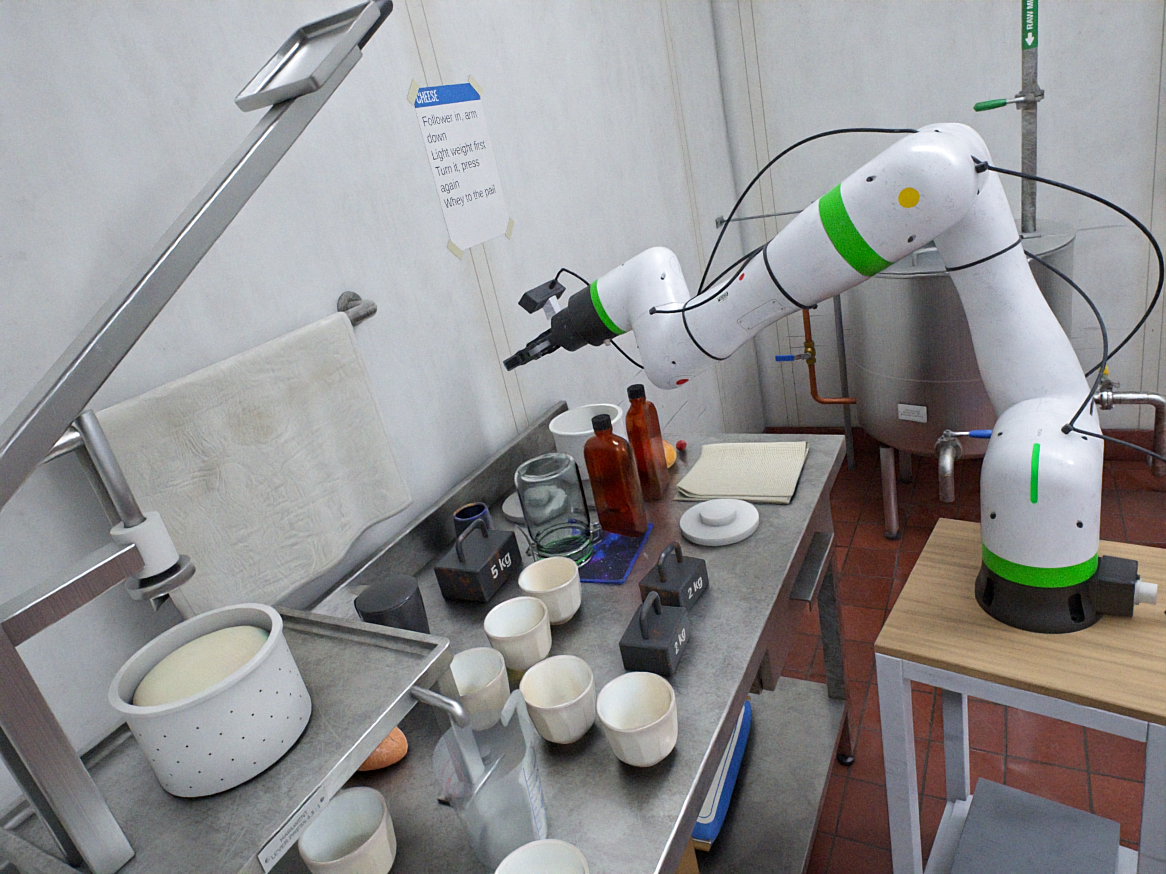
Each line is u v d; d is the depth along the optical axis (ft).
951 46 7.958
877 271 3.164
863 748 5.859
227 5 3.437
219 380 3.134
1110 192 7.857
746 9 8.691
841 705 5.447
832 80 8.592
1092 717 2.923
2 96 2.676
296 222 3.765
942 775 5.504
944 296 6.754
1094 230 8.054
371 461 3.870
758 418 10.450
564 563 3.711
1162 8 7.101
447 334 4.761
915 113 8.357
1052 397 3.451
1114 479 8.505
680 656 3.220
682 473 4.828
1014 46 7.719
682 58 8.085
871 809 5.369
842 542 8.447
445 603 3.993
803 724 5.358
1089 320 8.418
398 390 4.385
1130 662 3.002
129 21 3.058
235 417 3.200
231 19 3.454
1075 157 7.869
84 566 2.050
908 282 6.887
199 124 3.319
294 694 2.408
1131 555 3.581
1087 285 8.290
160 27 3.168
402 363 4.413
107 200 2.984
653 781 2.668
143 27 3.107
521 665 3.273
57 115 2.829
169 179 3.202
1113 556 3.262
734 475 4.613
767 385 10.501
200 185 3.324
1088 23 7.385
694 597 3.548
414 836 2.659
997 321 3.469
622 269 4.037
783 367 10.284
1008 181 8.224
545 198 5.746
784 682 5.768
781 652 3.864
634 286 3.956
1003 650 3.195
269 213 3.630
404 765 2.981
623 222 6.880
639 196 7.170
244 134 3.512
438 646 2.629
